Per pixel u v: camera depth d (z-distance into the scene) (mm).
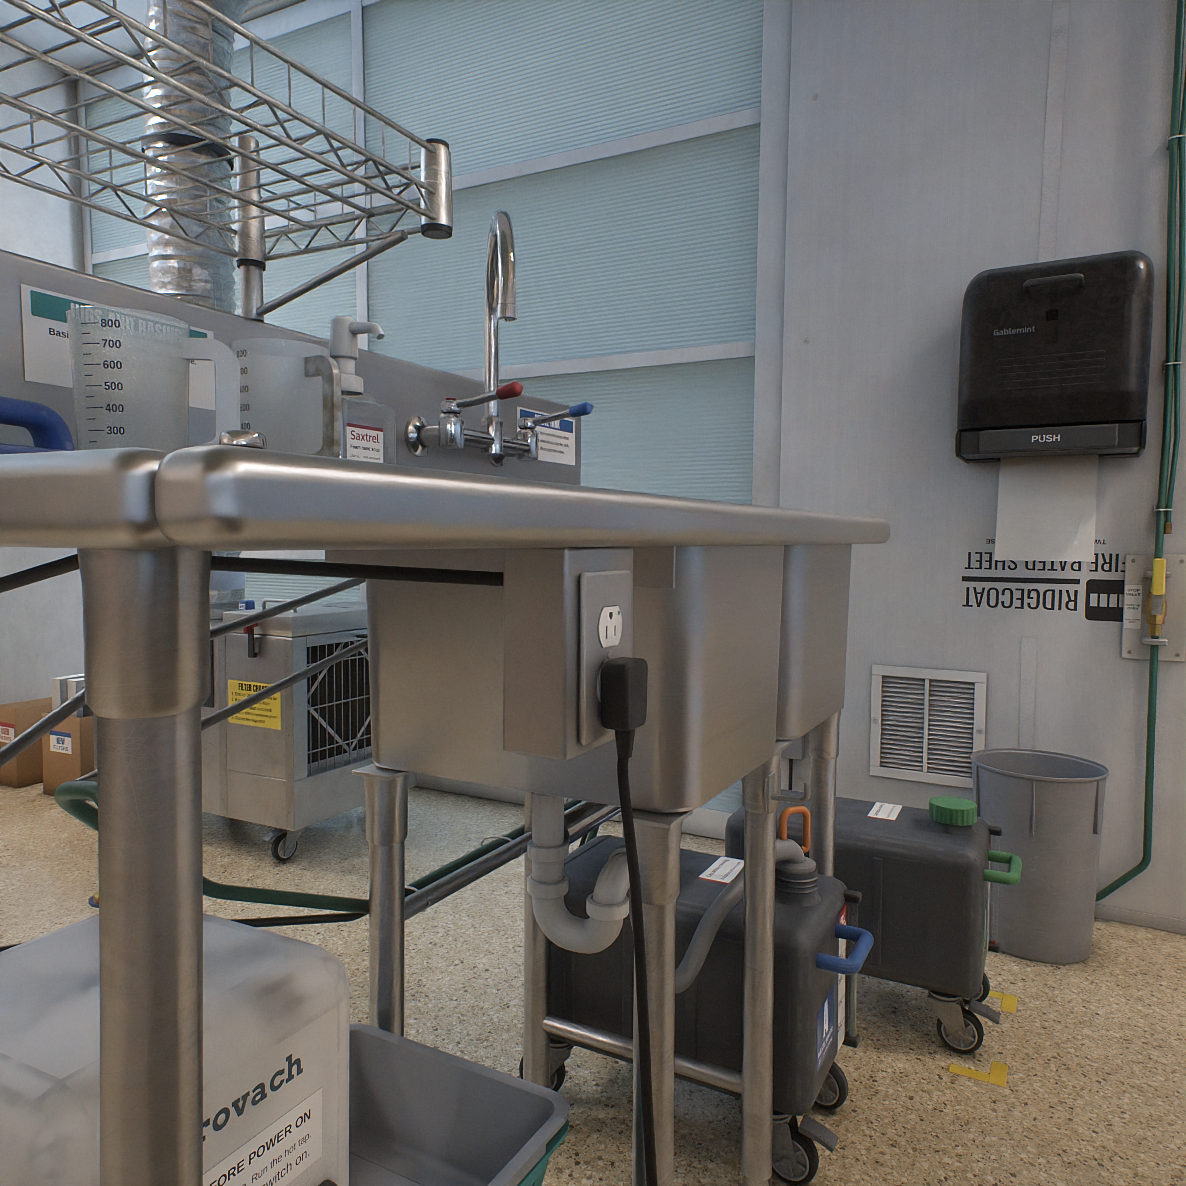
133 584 374
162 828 388
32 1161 500
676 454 2681
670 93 2639
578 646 592
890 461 2334
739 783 2639
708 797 916
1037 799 1899
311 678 2514
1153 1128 1406
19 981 644
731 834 1731
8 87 3591
